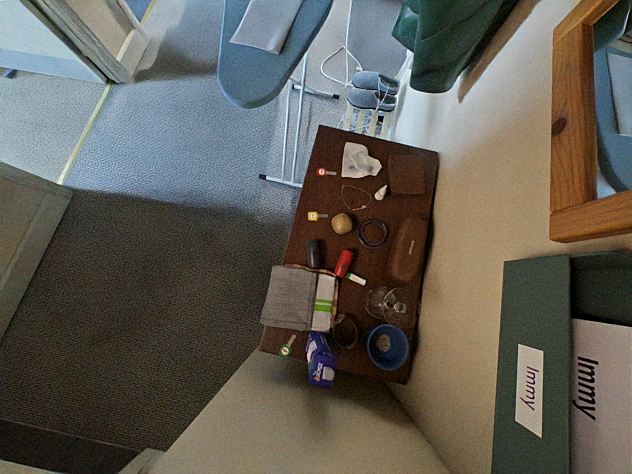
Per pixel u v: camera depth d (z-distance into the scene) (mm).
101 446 1131
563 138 266
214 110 1576
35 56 1423
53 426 1163
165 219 1406
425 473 330
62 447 1080
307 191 575
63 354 1231
